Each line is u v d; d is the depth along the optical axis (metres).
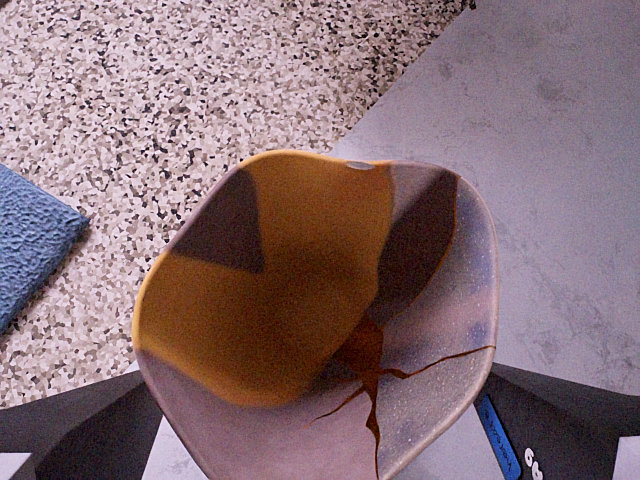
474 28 0.261
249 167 0.112
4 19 0.241
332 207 0.134
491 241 0.112
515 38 0.262
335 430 0.124
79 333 0.209
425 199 0.124
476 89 0.252
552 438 0.077
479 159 0.243
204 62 0.245
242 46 0.249
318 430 0.126
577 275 0.233
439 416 0.102
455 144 0.243
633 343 0.228
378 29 0.259
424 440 0.098
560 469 0.074
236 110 0.240
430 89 0.249
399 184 0.120
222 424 0.108
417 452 0.097
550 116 0.252
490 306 0.108
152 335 0.103
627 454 0.059
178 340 0.112
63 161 0.226
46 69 0.236
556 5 0.270
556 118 0.252
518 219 0.237
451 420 0.099
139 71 0.240
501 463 0.097
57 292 0.212
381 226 0.142
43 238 0.207
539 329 0.225
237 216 0.124
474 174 0.240
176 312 0.113
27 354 0.205
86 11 0.246
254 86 0.244
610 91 0.260
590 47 0.265
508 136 0.247
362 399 0.133
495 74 0.255
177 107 0.238
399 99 0.246
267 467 0.106
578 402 0.078
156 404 0.105
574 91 0.257
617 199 0.245
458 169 0.240
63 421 0.070
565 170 0.246
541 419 0.081
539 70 0.258
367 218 0.139
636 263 0.237
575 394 0.083
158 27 0.247
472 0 0.253
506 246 0.233
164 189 0.227
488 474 0.208
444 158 0.241
